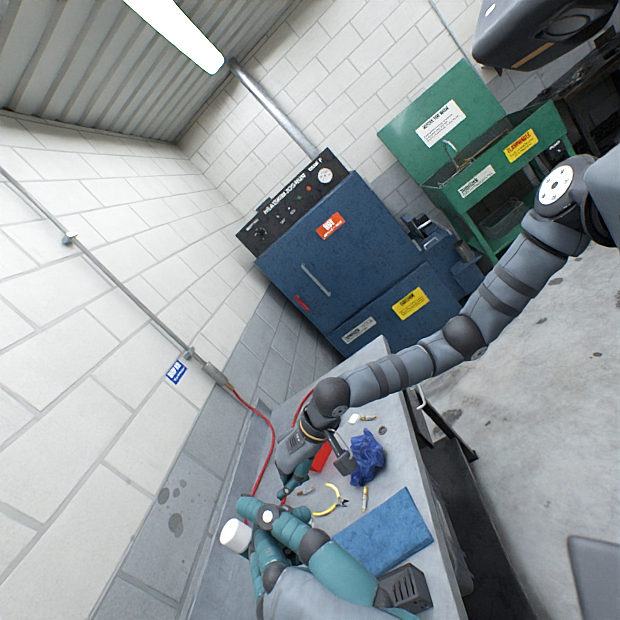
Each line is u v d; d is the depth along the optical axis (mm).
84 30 1398
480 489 1427
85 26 1391
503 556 994
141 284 1446
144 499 861
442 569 529
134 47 1677
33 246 1077
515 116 2455
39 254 1079
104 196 1613
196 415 1230
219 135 2993
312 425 540
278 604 155
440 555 550
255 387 1657
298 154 3022
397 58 2623
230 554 924
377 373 491
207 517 975
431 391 2196
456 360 513
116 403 987
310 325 2843
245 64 2726
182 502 945
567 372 1534
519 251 434
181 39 1759
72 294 1100
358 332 2592
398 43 2575
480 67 2596
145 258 1589
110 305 1219
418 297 2437
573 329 1687
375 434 945
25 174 1250
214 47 2241
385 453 856
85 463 798
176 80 2234
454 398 1992
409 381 503
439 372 517
